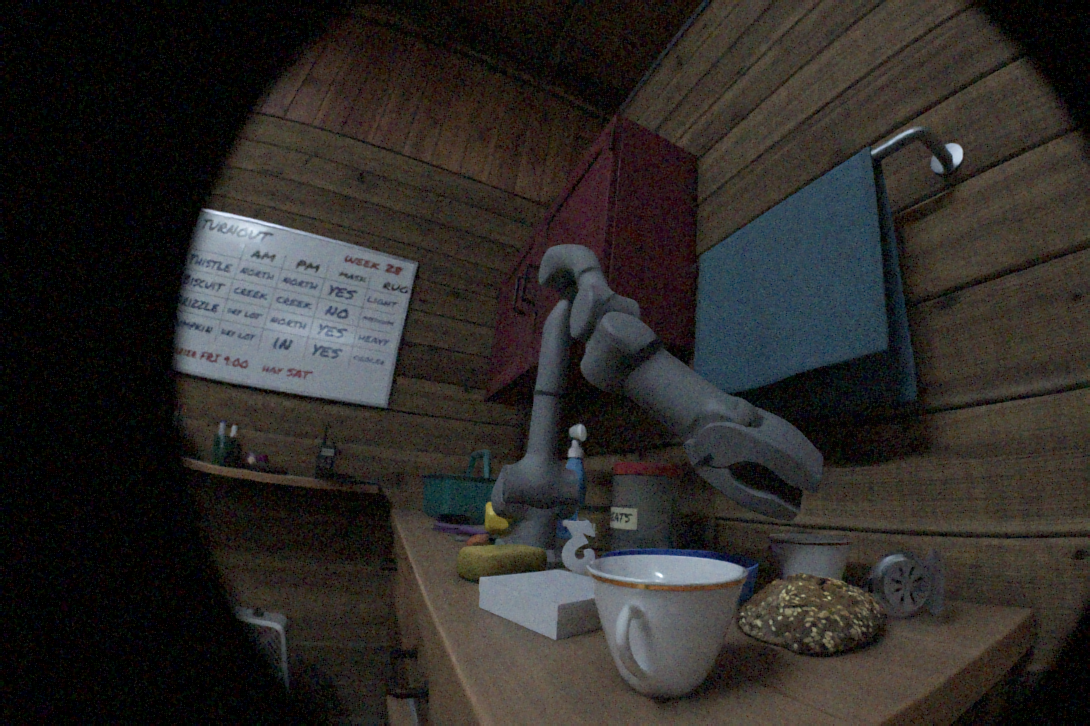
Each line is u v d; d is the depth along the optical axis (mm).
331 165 1539
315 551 1290
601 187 875
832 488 565
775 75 822
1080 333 358
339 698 1208
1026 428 388
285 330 1354
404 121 1743
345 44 1623
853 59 654
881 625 308
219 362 1209
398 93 1745
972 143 472
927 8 537
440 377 1648
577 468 969
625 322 449
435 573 472
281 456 1290
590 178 973
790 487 434
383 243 1615
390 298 1583
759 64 875
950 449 448
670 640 200
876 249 461
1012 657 289
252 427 1252
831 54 698
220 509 1141
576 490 621
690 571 278
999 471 402
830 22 710
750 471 440
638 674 194
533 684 214
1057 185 385
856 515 528
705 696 211
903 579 357
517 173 2024
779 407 602
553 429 627
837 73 680
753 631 307
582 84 2322
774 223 620
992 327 432
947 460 449
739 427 394
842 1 690
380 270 1579
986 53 457
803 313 526
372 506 1424
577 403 1366
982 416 426
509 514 572
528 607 312
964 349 454
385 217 1634
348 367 1456
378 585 1377
